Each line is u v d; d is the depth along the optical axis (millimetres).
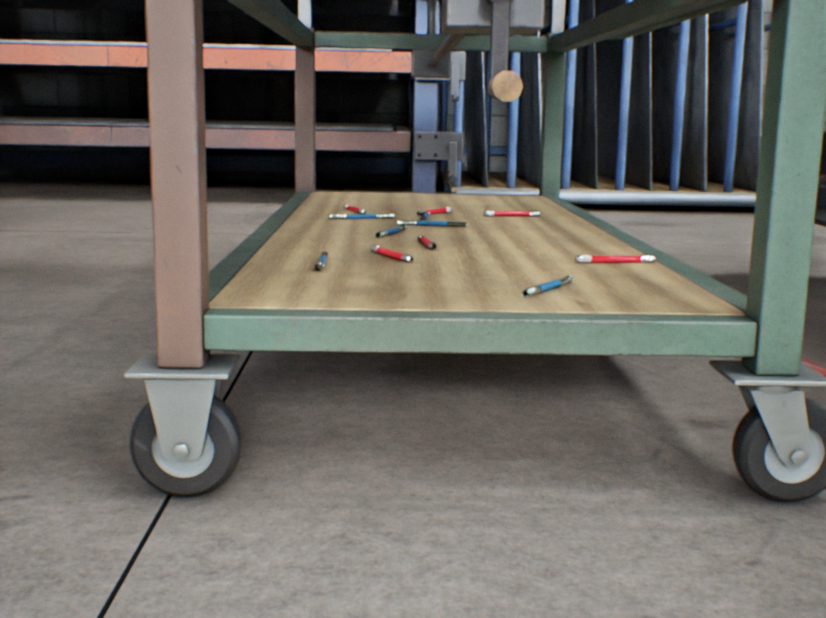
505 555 990
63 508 1082
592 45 4402
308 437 1330
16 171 5700
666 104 5054
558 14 2566
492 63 948
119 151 5693
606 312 1126
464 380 1625
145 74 5409
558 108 2604
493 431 1371
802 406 1100
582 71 4661
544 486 1174
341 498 1125
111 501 1104
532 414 1451
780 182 1050
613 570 962
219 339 1073
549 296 1213
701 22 4421
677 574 956
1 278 2470
